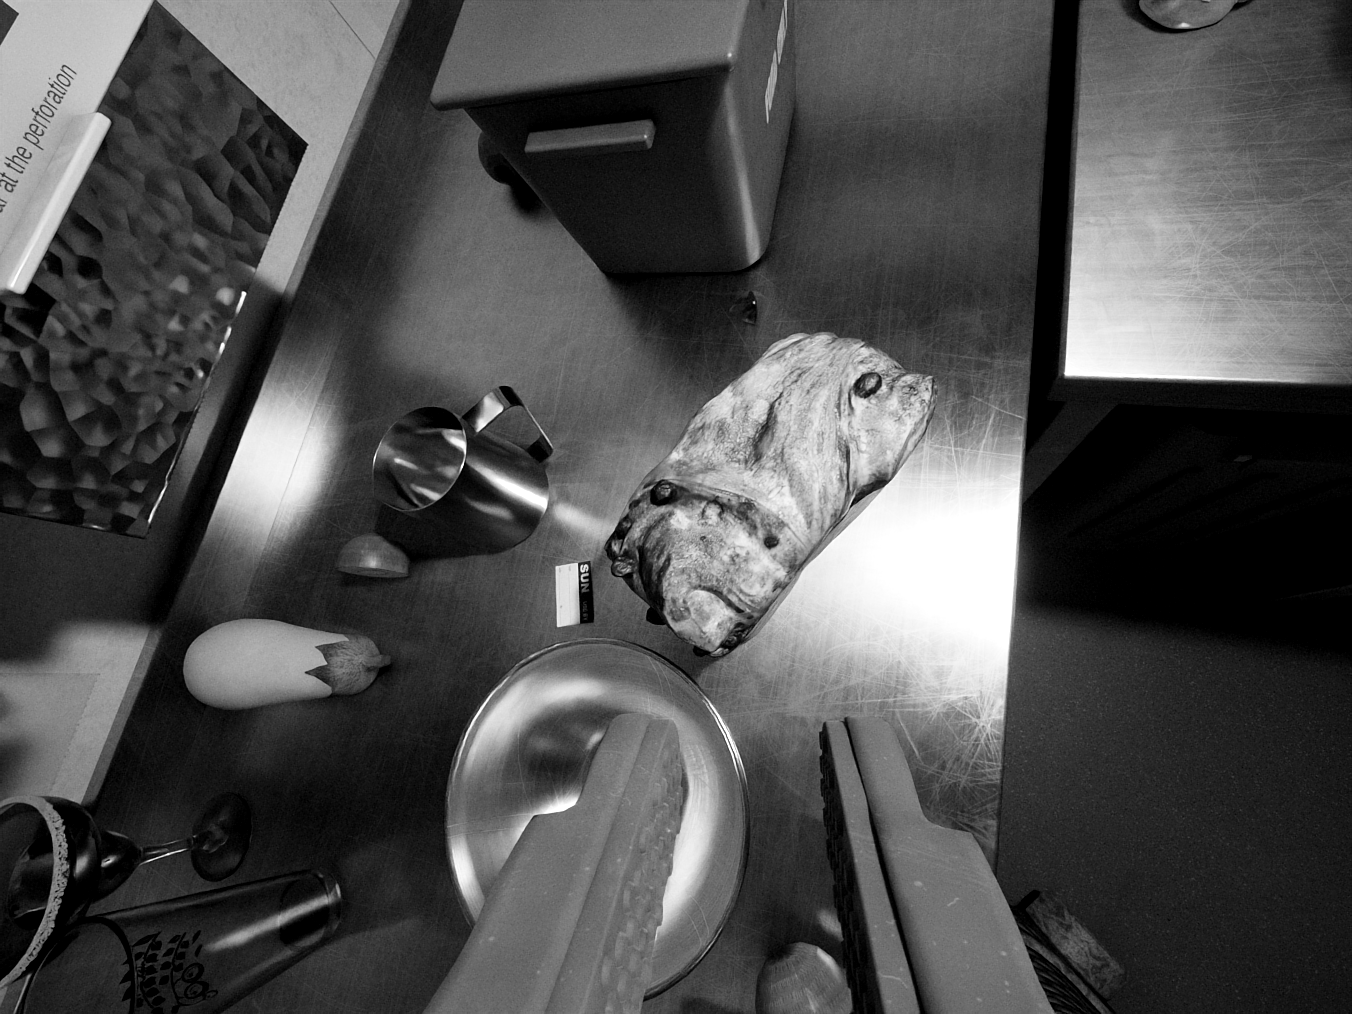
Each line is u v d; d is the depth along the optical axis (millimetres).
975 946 51
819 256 485
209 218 325
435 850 441
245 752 516
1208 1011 933
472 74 360
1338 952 910
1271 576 1063
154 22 293
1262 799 984
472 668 474
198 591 525
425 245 631
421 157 675
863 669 389
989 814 347
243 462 549
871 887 58
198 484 535
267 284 572
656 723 92
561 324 546
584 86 335
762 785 387
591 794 75
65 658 460
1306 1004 904
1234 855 975
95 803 473
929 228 463
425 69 693
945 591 387
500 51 358
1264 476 641
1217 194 395
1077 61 454
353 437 584
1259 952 935
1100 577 1140
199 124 315
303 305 586
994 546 386
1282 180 386
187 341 322
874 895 57
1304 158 385
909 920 54
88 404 285
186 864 502
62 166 246
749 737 398
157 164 300
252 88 539
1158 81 429
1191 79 422
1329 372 348
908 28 523
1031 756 1093
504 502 440
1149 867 1002
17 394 262
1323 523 877
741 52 329
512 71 349
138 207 295
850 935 64
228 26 515
